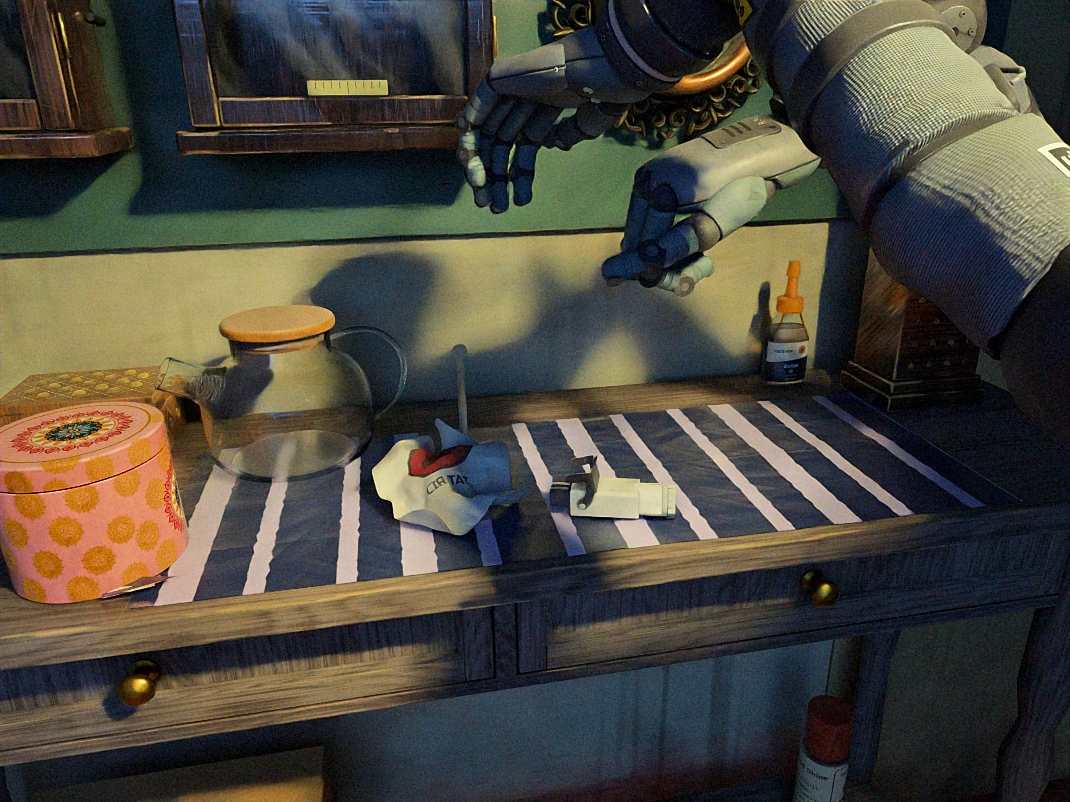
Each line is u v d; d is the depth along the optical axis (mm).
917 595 648
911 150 260
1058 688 707
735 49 695
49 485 453
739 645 627
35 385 689
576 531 555
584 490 564
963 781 1242
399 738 985
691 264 478
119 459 472
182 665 538
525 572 510
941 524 566
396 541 545
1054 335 218
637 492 558
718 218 440
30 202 682
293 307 667
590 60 417
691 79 686
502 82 462
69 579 476
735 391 826
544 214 776
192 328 759
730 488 615
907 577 645
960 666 1147
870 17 280
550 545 538
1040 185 230
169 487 515
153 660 532
